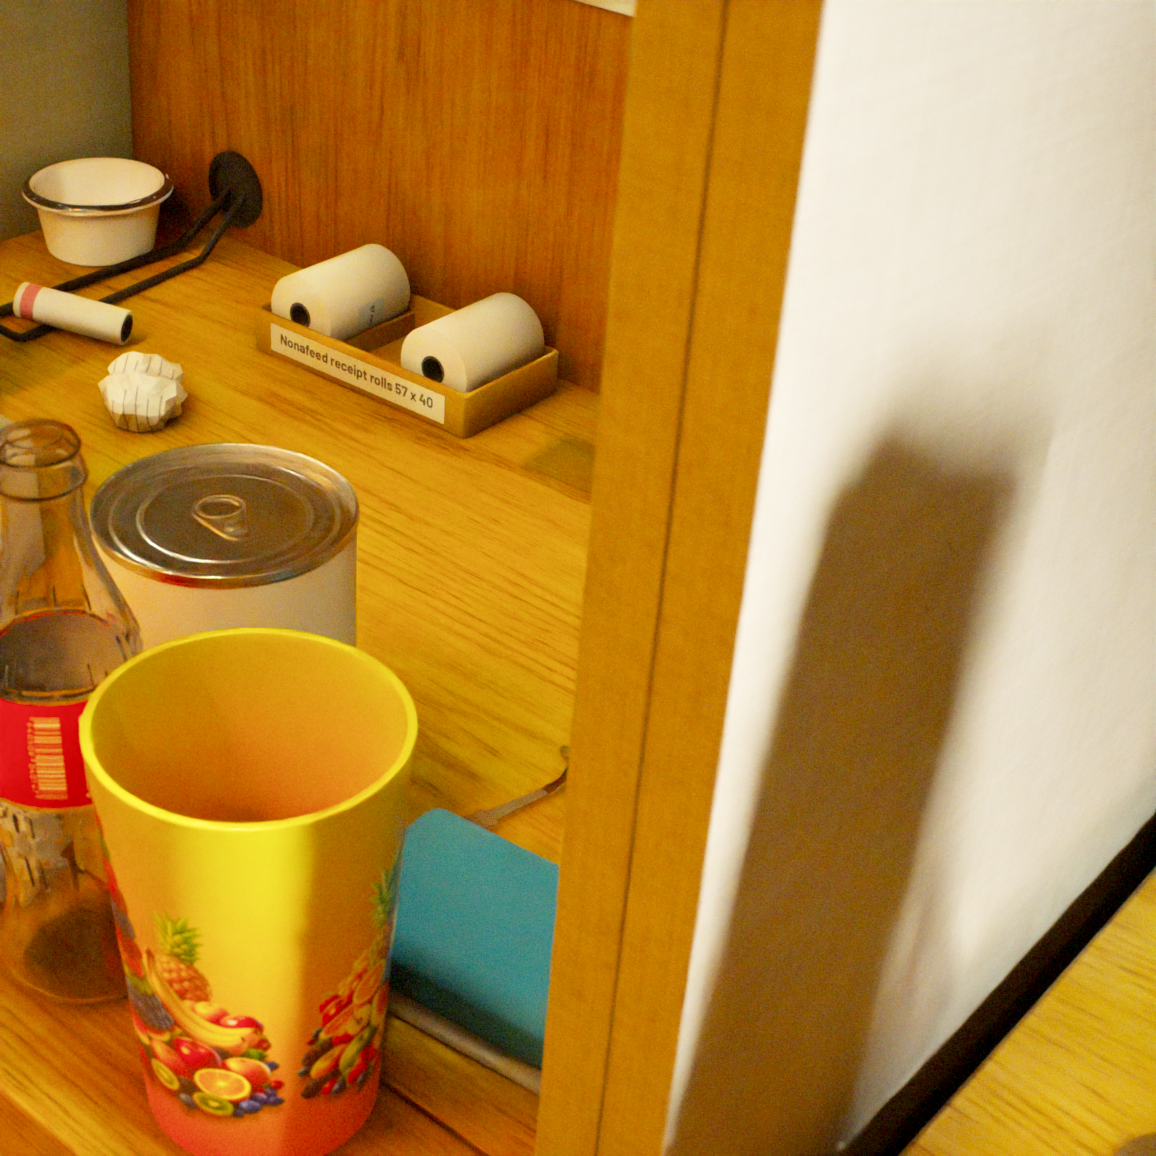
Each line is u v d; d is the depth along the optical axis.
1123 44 0.365
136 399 0.813
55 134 0.998
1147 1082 0.534
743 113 0.290
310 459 0.587
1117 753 0.580
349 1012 0.467
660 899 0.377
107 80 1.011
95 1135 0.494
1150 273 0.429
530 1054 0.511
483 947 0.526
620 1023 0.401
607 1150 0.423
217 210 1.001
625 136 0.307
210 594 0.529
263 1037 0.456
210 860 0.420
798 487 0.329
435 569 0.745
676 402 0.323
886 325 0.331
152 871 0.428
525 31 0.828
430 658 0.693
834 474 0.338
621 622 0.353
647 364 0.324
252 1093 0.469
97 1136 0.494
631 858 0.379
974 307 0.358
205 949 0.438
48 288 0.896
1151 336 0.447
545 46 0.824
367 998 0.472
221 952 0.437
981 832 0.498
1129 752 0.592
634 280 0.318
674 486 0.332
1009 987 0.592
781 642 0.349
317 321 0.876
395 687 0.462
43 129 0.991
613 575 0.349
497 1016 0.512
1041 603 0.461
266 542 0.550
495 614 0.721
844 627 0.370
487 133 0.866
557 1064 0.423
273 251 0.999
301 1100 0.475
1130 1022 0.555
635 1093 0.408
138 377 0.816
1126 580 0.512
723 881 0.373
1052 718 0.508
